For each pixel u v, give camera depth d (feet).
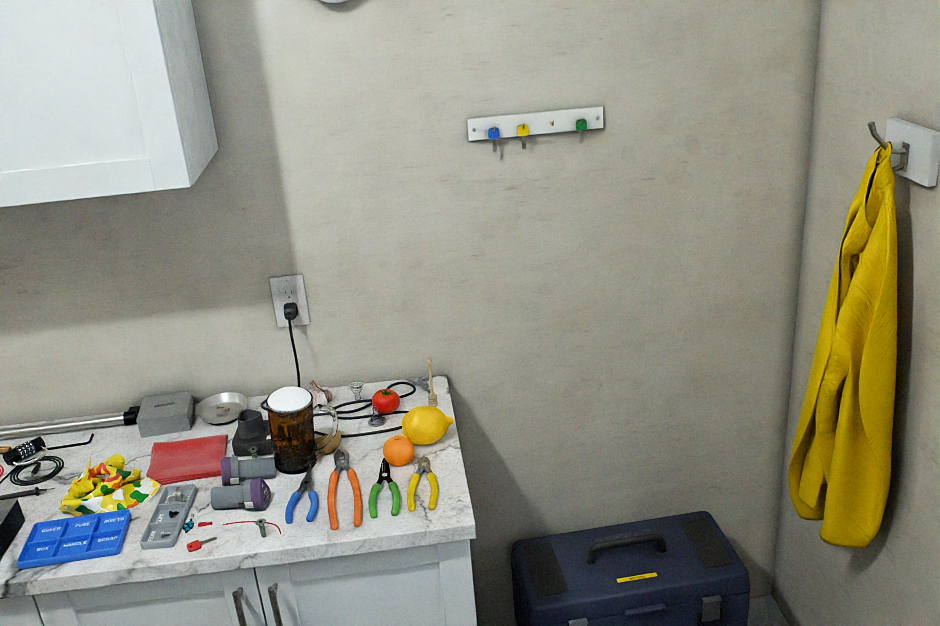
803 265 6.443
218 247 5.926
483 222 6.074
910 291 5.104
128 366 6.191
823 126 5.907
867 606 6.027
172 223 5.825
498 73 5.685
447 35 5.554
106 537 4.933
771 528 7.452
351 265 6.087
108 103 4.575
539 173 5.982
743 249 6.384
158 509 5.123
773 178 6.192
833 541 5.688
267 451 5.620
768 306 6.595
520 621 6.649
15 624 4.846
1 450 5.865
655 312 6.504
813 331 6.401
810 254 6.312
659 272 6.379
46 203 5.676
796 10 5.742
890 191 4.837
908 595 5.479
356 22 5.460
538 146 5.906
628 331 6.541
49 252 5.805
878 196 4.930
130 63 4.483
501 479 6.932
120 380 6.226
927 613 5.282
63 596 4.808
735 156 6.095
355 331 6.286
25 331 6.001
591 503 7.126
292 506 5.046
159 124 4.620
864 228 4.971
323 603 5.066
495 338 6.437
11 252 5.775
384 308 6.242
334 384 6.434
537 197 6.047
